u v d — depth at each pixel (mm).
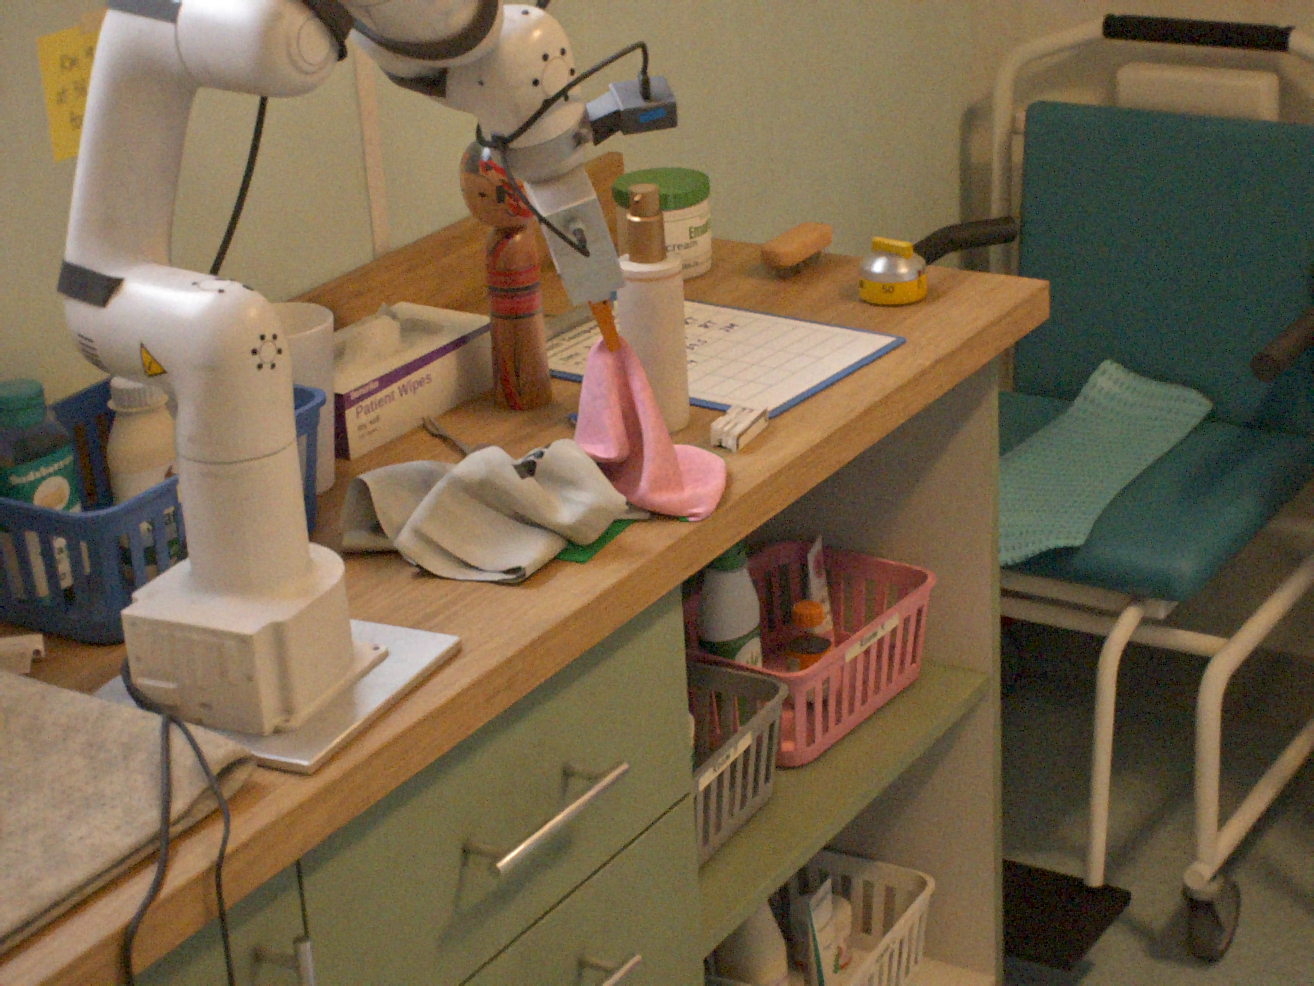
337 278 2419
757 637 2587
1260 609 3047
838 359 2367
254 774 1714
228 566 1752
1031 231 3367
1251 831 3337
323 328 2100
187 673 1749
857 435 2258
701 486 2103
